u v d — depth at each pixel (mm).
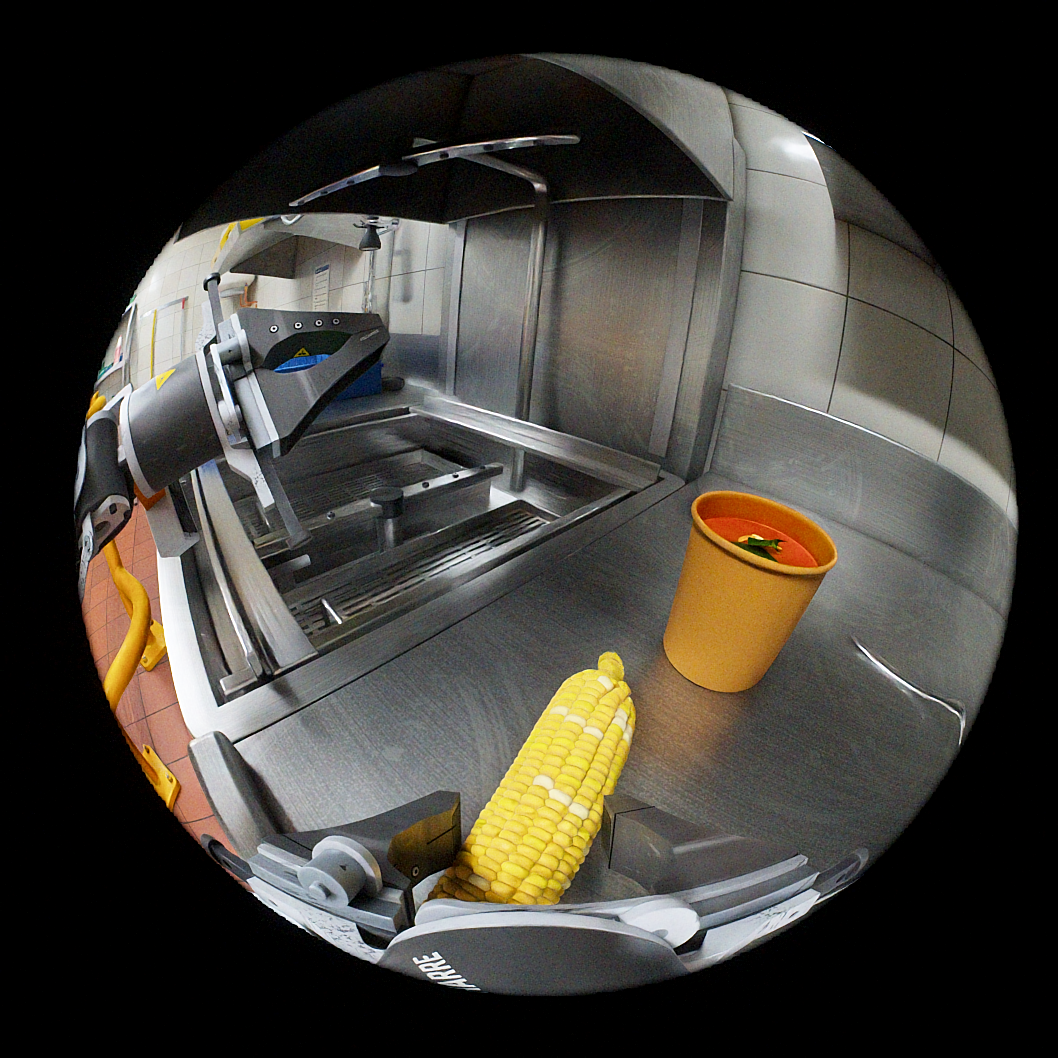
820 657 261
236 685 200
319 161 425
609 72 144
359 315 191
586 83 377
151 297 1497
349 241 1052
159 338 1823
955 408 336
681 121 233
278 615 250
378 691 211
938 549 399
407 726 194
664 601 317
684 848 83
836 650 267
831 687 232
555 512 740
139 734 629
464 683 227
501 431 709
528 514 728
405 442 877
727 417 586
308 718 183
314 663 219
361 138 450
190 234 301
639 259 514
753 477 587
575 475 684
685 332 511
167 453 122
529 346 649
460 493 731
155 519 160
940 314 293
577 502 700
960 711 151
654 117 210
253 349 154
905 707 201
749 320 525
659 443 597
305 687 201
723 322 501
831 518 518
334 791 149
